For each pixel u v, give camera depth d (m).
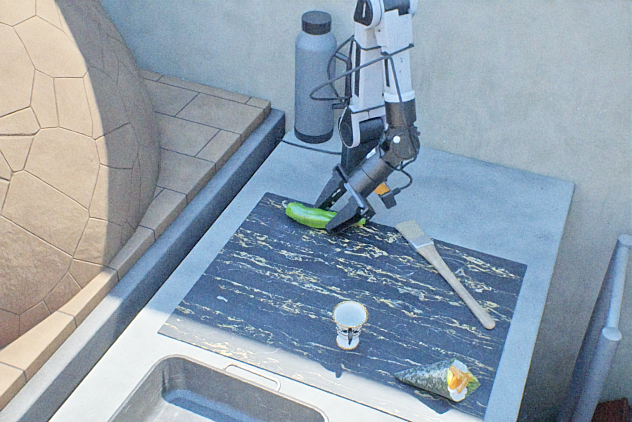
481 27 1.591
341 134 1.625
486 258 1.496
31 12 1.317
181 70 1.953
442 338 1.333
